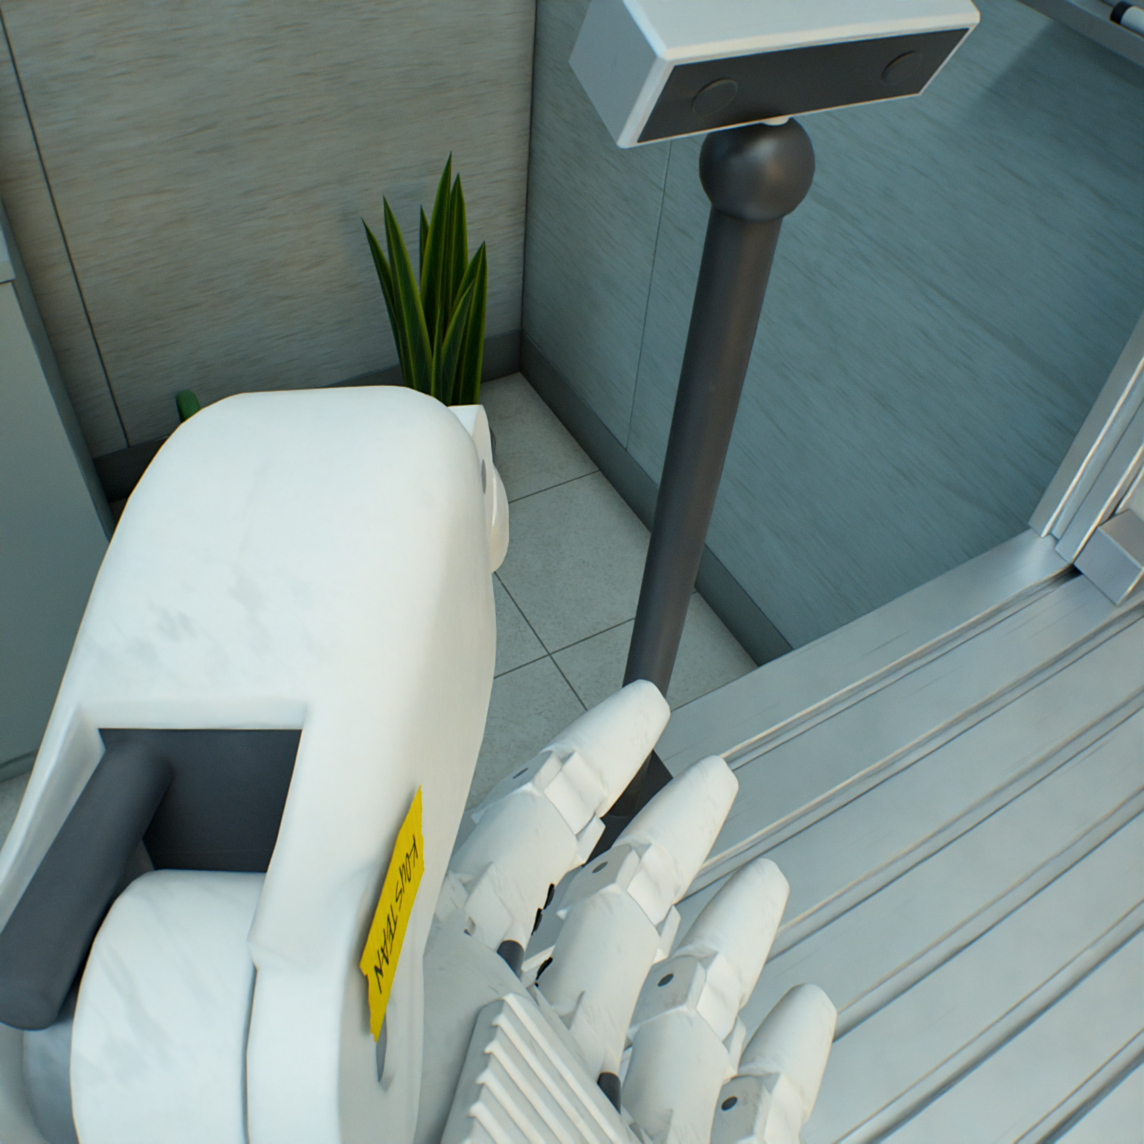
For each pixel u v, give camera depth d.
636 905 0.145
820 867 0.470
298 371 1.638
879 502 1.135
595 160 1.410
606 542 1.640
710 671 1.489
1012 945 0.449
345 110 1.360
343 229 1.495
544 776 0.145
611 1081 0.111
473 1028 0.077
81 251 1.296
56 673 1.168
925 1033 0.420
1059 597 0.595
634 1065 0.134
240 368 1.573
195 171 1.306
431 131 1.454
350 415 0.055
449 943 0.093
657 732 0.174
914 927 0.452
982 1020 0.424
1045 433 0.893
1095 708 0.542
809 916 0.462
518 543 1.624
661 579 0.338
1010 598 0.592
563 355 1.723
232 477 0.051
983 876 0.471
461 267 1.358
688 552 0.327
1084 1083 0.408
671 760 0.503
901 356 1.023
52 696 1.191
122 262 1.340
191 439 0.054
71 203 1.243
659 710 0.177
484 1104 0.061
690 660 1.499
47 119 1.152
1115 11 0.627
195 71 1.211
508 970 0.095
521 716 1.413
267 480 0.050
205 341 1.503
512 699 1.431
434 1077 0.069
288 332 1.574
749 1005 0.424
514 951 0.110
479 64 1.415
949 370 0.971
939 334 0.966
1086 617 0.586
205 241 1.388
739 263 0.245
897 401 1.052
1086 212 0.773
